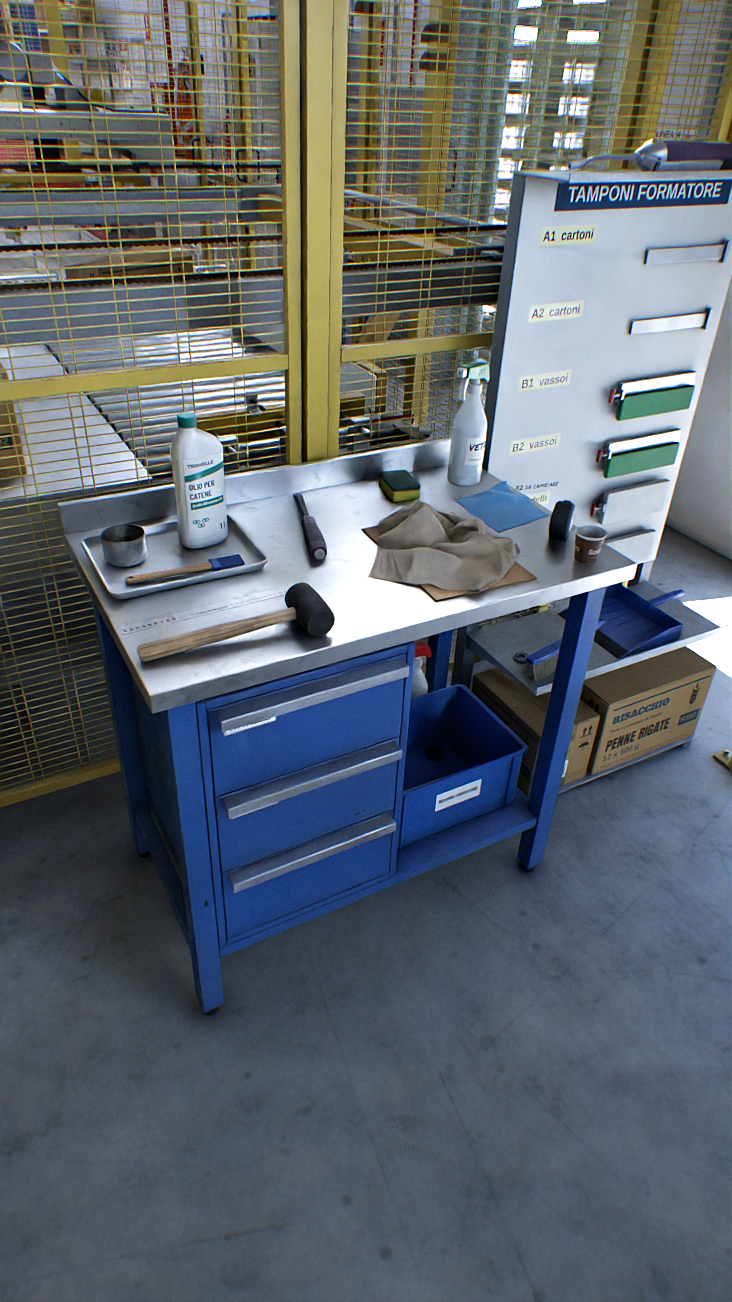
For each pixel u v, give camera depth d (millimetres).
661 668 2292
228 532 1612
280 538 1602
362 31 3132
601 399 2015
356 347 1773
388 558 1528
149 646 1243
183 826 1400
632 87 2155
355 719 1474
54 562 2131
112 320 1754
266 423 2247
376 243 2569
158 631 1320
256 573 1486
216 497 1514
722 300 2039
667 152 1669
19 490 1974
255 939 1666
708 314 2024
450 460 1833
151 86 7730
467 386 1747
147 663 1248
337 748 1491
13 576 2099
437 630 1401
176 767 1325
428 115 2907
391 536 1563
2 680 2238
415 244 2392
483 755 2062
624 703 2178
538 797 1925
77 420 2386
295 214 1571
